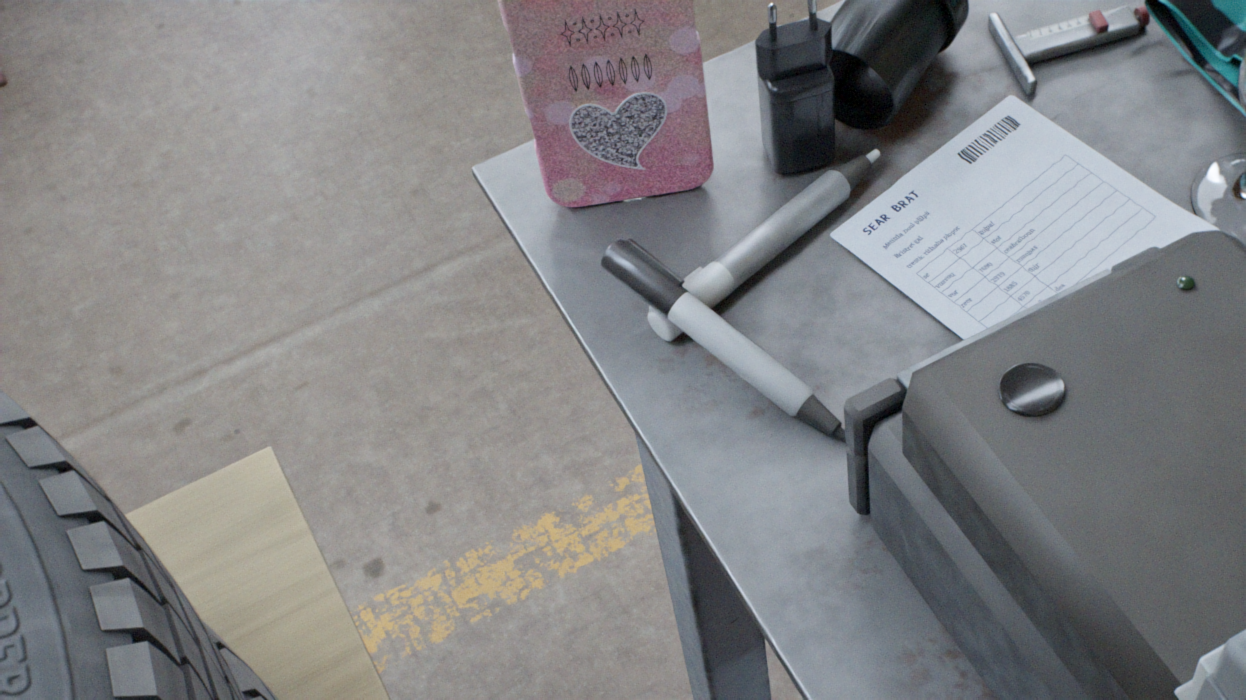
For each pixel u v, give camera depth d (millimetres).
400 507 1762
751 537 648
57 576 577
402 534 1743
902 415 541
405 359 1871
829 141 735
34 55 2203
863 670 613
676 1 651
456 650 1663
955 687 606
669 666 1633
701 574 1011
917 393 533
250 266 1967
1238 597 471
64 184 2067
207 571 1035
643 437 678
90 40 2210
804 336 699
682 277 722
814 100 710
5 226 2036
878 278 713
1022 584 508
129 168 2073
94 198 2049
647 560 1701
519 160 769
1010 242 715
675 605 1114
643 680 1627
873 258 717
